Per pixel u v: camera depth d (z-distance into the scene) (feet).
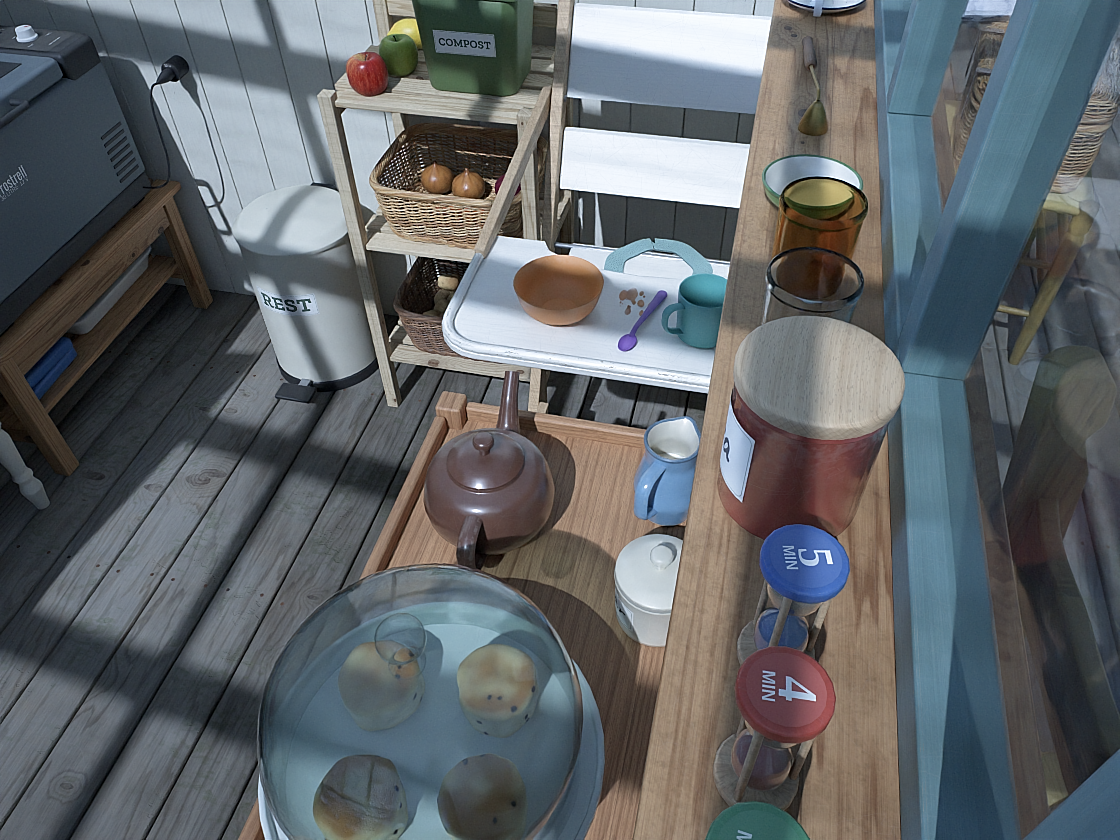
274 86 6.373
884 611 1.830
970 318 1.985
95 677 5.368
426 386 7.112
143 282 7.375
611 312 3.873
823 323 1.857
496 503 2.838
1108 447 6.507
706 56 4.722
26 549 6.048
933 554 1.771
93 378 7.258
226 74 6.395
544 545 3.108
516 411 3.237
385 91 5.223
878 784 1.582
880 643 1.779
